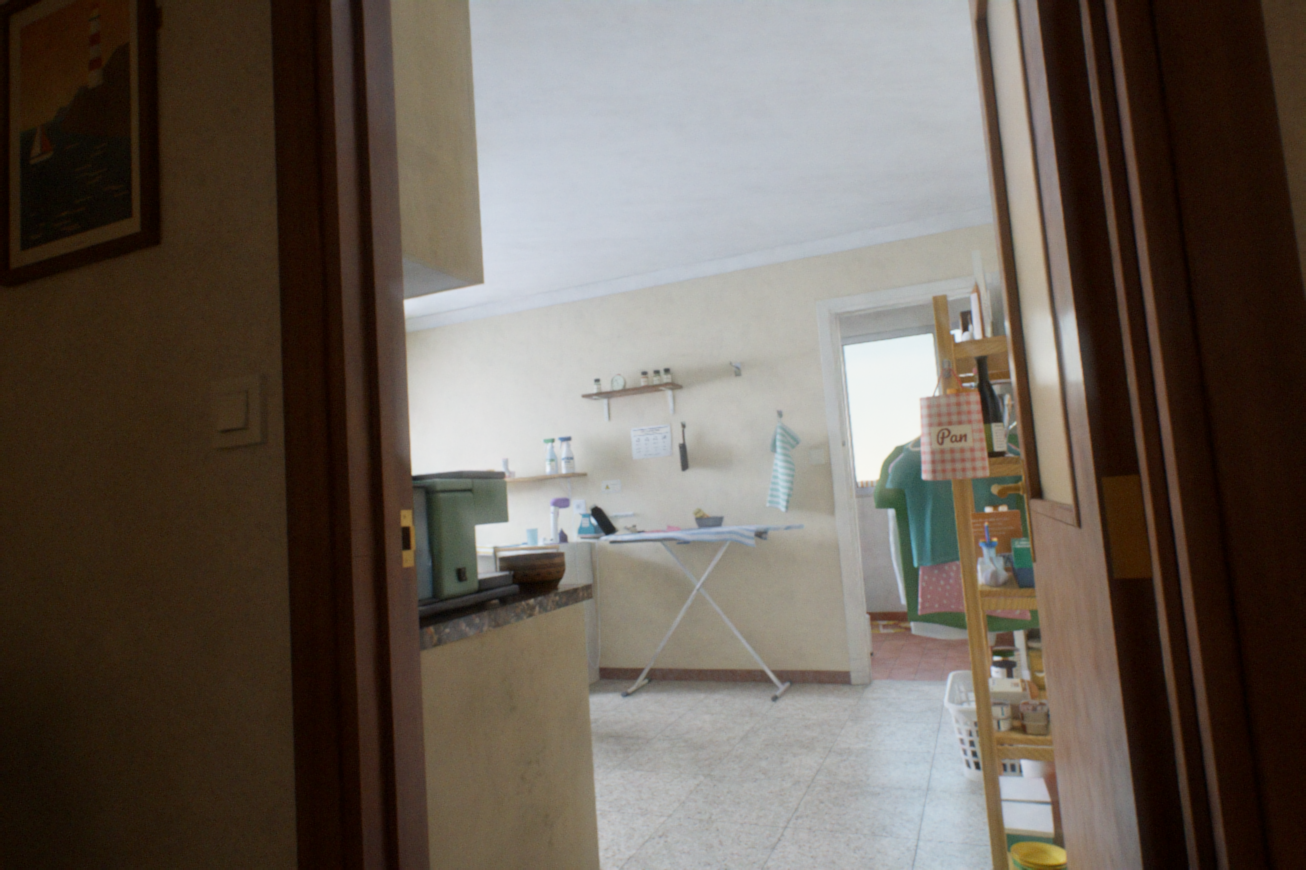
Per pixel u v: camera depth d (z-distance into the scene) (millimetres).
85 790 1050
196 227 1025
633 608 4771
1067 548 941
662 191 3563
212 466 990
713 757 3211
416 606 980
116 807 1025
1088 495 752
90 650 1062
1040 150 822
